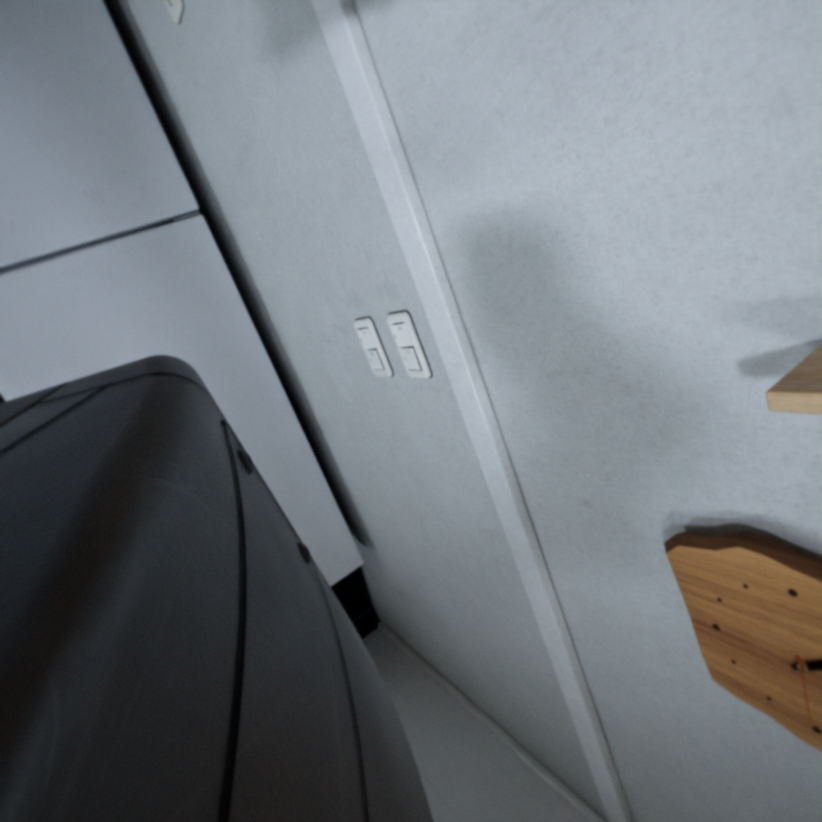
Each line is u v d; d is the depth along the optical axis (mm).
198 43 1079
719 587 570
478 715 1603
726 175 421
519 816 1320
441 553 1293
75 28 1240
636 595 757
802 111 365
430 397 979
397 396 1089
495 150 595
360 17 670
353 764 51
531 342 692
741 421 507
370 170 804
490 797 1389
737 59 381
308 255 1122
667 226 478
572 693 1015
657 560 689
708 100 407
